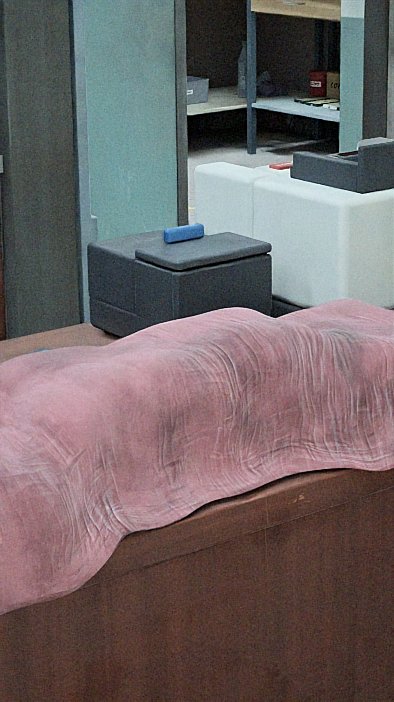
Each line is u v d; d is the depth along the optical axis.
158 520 1.037
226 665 1.109
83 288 2.453
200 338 1.112
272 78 8.249
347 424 1.143
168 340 1.117
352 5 3.148
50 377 1.046
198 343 1.104
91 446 1.015
